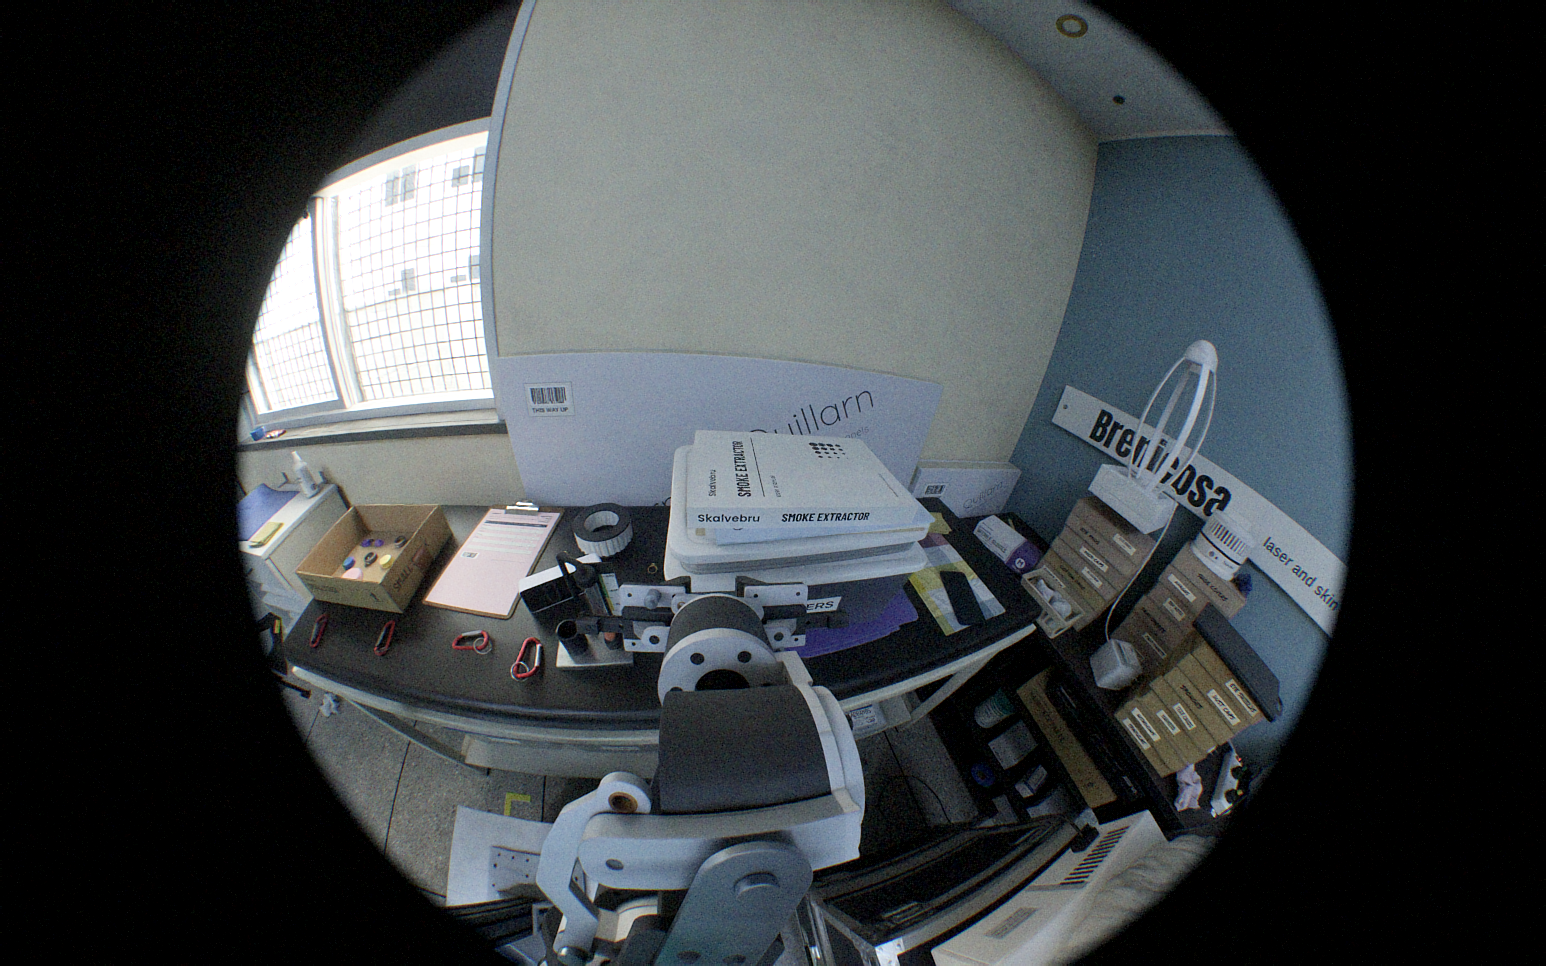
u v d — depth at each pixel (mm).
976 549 792
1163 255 490
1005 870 214
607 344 637
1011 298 836
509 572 466
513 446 594
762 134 466
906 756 944
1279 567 242
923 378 878
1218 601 351
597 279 552
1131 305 653
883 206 616
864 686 450
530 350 577
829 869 497
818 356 801
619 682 373
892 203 615
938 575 685
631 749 664
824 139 496
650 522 689
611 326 618
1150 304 586
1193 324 465
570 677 354
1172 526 587
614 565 560
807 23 299
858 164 545
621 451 693
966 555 764
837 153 521
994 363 960
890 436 888
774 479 410
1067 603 637
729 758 59
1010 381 1023
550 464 650
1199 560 419
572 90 286
